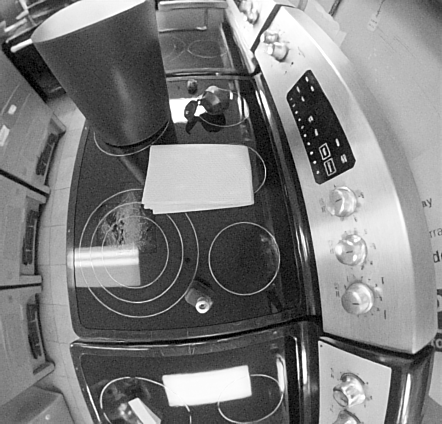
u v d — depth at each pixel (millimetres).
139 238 372
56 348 911
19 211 862
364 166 212
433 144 460
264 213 418
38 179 1104
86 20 138
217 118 471
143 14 177
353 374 184
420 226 163
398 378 119
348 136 230
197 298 272
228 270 378
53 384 801
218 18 663
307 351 339
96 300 325
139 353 308
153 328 328
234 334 355
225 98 414
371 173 203
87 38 150
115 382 279
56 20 142
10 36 624
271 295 374
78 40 146
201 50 558
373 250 203
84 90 231
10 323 612
